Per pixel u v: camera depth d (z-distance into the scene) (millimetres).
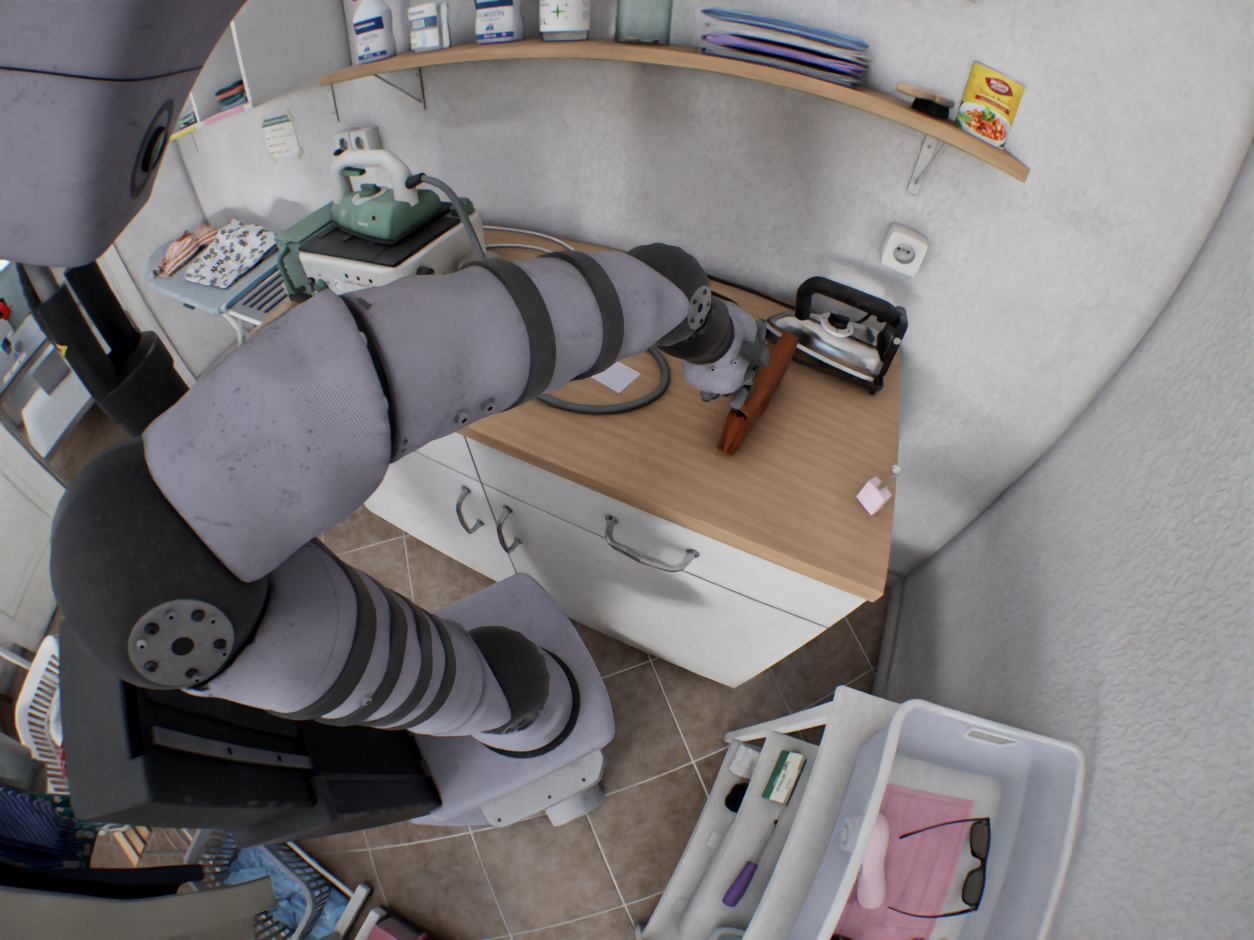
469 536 1070
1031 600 683
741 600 710
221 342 1872
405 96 782
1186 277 344
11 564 781
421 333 157
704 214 801
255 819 218
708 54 434
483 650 410
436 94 763
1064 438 717
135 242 1156
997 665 709
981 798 449
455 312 170
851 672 1247
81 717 119
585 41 520
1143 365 478
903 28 386
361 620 196
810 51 454
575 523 749
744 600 706
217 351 1867
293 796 237
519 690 400
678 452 627
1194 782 158
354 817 295
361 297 151
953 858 401
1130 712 327
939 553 1175
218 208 1372
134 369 159
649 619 964
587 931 815
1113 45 194
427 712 263
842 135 573
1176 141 218
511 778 520
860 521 575
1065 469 692
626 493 590
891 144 544
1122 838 220
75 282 119
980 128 361
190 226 1405
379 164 569
